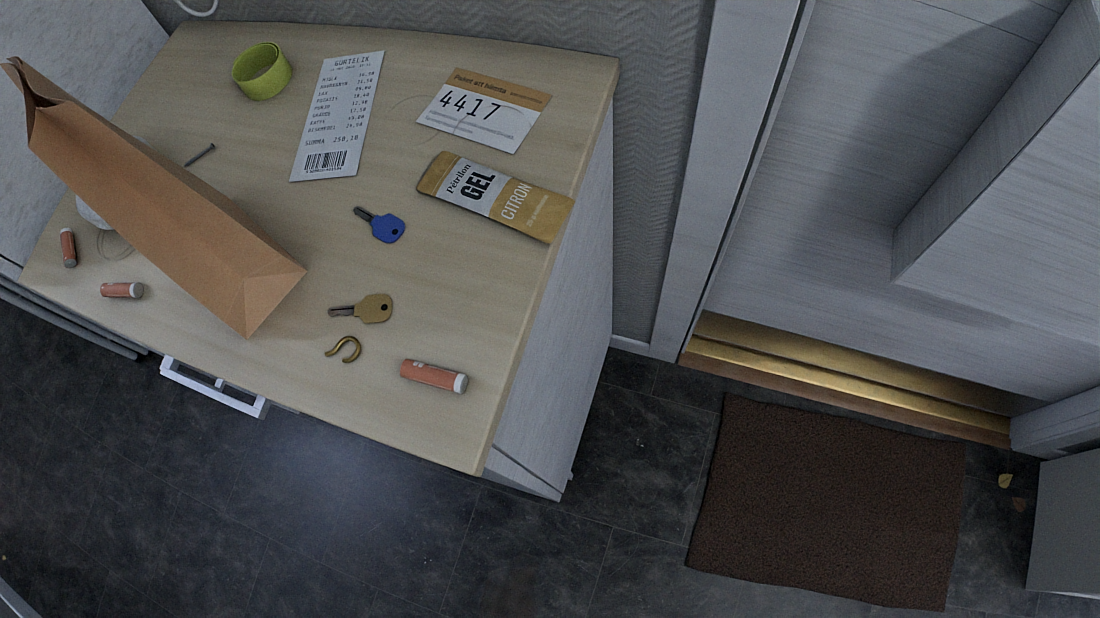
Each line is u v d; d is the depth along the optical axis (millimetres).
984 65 439
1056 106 360
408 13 538
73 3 498
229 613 1173
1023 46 400
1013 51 410
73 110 230
